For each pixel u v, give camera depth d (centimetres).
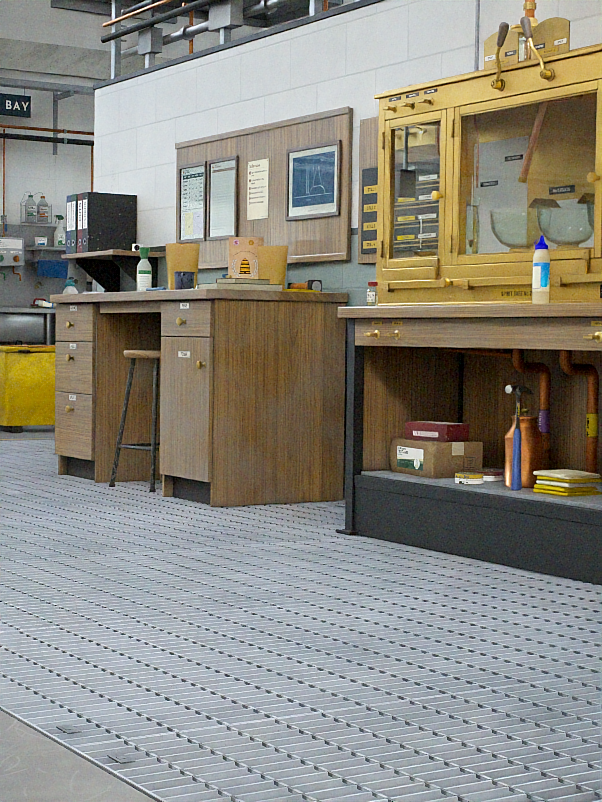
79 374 729.7
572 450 517.7
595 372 499.5
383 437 551.1
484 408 557.3
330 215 661.2
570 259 467.0
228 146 738.5
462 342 489.5
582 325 442.3
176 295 639.0
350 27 653.1
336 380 653.2
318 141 670.9
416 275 530.6
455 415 567.8
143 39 829.2
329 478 653.5
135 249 799.5
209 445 622.4
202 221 760.8
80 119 1352.4
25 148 1326.7
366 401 546.6
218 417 623.8
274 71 706.3
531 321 461.1
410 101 532.5
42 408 1079.7
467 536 490.1
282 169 696.6
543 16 548.8
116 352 722.5
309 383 646.1
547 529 457.6
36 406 1077.2
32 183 1331.5
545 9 547.9
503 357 547.9
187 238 774.4
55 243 1330.5
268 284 644.0
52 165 1340.5
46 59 1328.5
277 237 701.0
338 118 657.3
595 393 500.0
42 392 1078.9
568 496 467.3
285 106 698.4
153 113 811.1
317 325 646.9
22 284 1329.0
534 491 477.6
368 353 546.1
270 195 705.8
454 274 512.6
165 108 799.3
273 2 728.4
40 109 1332.4
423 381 559.4
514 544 470.5
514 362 513.8
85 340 723.4
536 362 518.4
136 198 827.0
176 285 654.0
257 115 719.7
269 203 706.7
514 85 485.4
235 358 626.8
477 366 560.4
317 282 667.3
